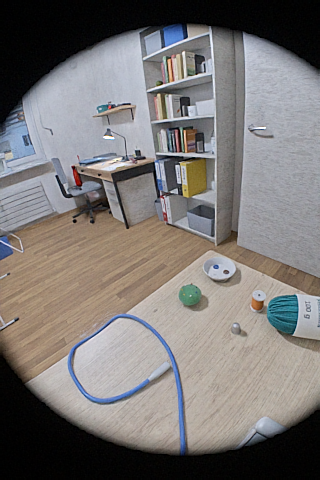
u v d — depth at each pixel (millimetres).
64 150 2636
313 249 1343
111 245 2079
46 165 2531
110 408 274
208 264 545
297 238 1400
